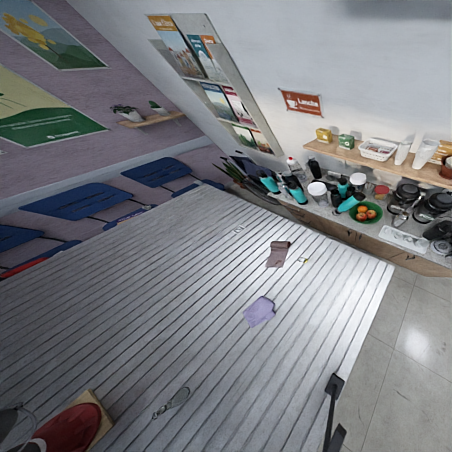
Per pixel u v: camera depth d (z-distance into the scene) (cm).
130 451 48.2
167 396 55.7
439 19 40.0
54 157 110.5
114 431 50.6
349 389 101.4
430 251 86.9
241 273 85.3
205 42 72.9
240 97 87.1
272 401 56.4
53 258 87.6
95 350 63.7
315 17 49.9
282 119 98.8
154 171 151.6
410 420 93.9
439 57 45.8
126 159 137.9
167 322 69.9
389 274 87.4
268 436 51.4
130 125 120.2
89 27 98.4
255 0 52.7
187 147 167.8
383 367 108.8
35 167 106.7
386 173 101.1
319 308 75.3
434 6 38.6
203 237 99.6
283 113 93.8
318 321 71.9
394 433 90.6
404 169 67.7
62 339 65.0
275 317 72.4
